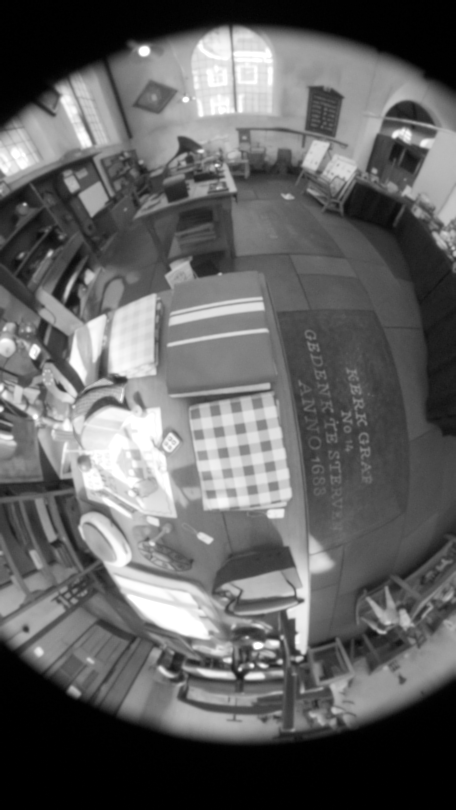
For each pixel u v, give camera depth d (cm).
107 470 39.1
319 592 77.5
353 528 95.6
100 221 128.6
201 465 38.3
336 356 126.3
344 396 119.6
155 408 43.3
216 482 37.4
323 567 87.1
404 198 102.8
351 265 150.6
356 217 188.4
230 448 39.2
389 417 114.8
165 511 37.0
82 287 133.9
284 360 46.8
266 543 34.9
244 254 152.1
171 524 36.1
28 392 65.8
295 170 253.2
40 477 70.3
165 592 26.6
